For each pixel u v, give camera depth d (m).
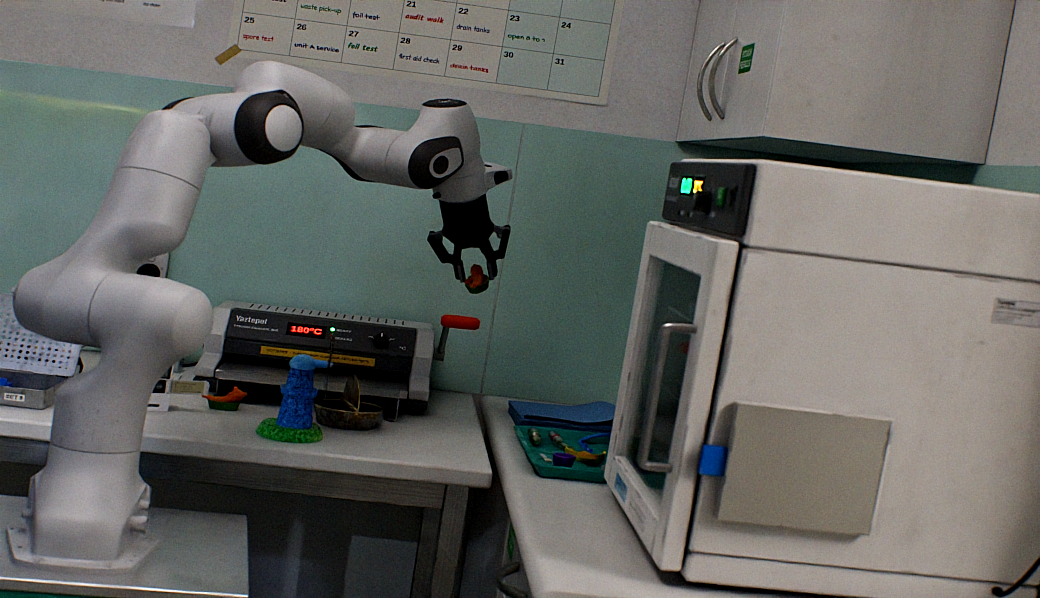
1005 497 1.705
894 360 1.676
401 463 2.224
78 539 1.775
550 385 2.979
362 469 2.220
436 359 2.839
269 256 2.912
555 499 2.094
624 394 2.117
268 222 2.904
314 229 2.911
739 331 1.661
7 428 2.179
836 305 1.664
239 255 2.908
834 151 2.435
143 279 1.838
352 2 2.866
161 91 2.860
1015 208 1.664
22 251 2.881
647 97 2.926
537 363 2.972
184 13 2.849
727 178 1.732
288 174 2.895
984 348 1.681
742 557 1.698
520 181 2.925
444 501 2.263
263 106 1.932
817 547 1.698
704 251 1.708
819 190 1.647
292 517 2.985
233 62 2.868
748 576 1.697
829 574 1.703
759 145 2.584
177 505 2.967
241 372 2.604
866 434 1.667
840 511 1.676
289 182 2.897
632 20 2.906
